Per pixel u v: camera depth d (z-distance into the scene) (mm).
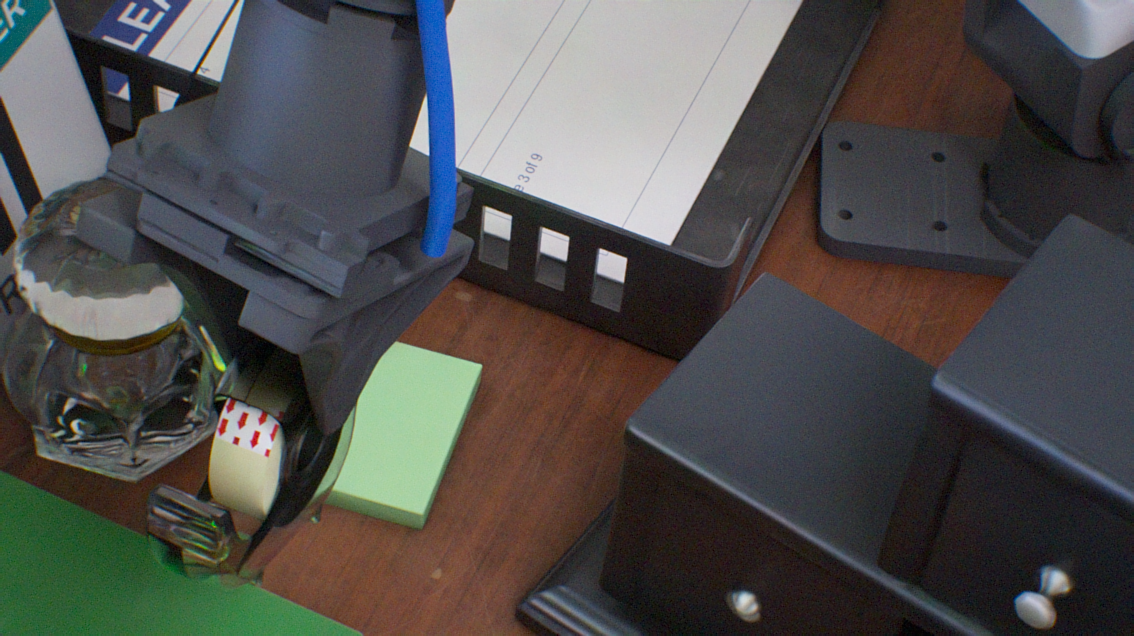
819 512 855
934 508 808
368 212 734
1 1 977
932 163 1113
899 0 1194
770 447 871
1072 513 773
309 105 724
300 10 718
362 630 950
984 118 1149
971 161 1116
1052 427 761
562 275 1063
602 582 942
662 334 1034
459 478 998
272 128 729
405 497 977
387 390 1010
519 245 1029
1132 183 1057
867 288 1078
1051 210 1063
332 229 717
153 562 947
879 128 1124
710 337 900
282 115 726
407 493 979
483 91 1125
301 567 965
